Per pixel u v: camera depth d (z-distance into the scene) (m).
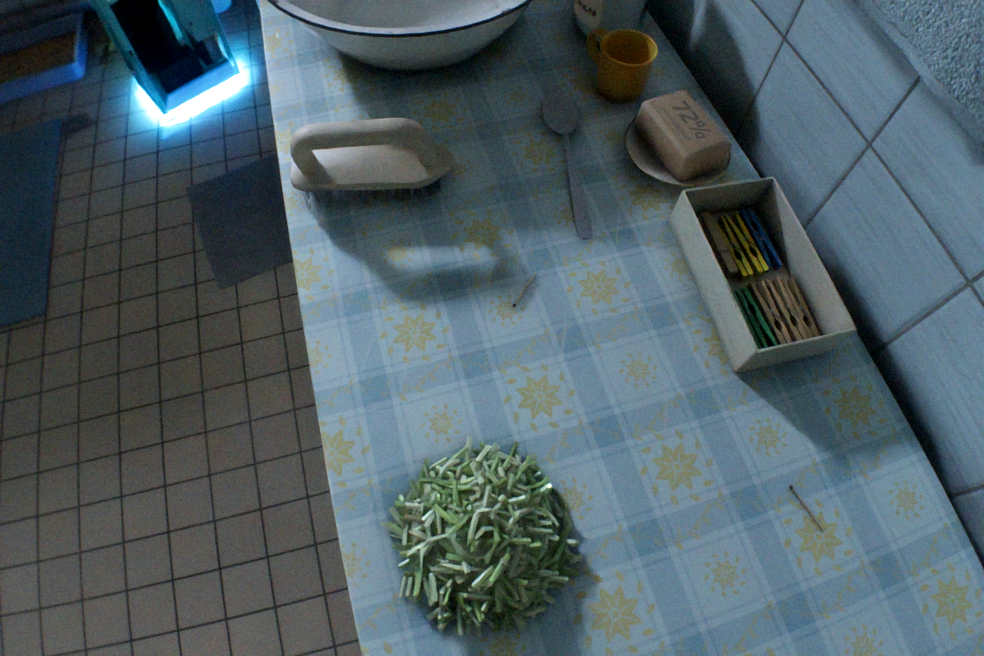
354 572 0.431
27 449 1.218
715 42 0.672
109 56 1.842
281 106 0.658
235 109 1.722
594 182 0.615
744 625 0.418
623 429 0.489
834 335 0.481
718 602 0.426
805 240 0.529
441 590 0.408
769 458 0.480
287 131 0.639
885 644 0.410
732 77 0.660
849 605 0.425
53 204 1.543
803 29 0.531
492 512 0.423
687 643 0.412
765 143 0.635
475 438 0.482
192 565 1.125
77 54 1.741
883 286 0.519
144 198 1.556
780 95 0.590
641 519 0.455
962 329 0.443
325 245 0.569
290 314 1.399
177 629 1.066
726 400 0.504
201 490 1.197
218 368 1.328
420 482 0.451
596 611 0.422
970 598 0.424
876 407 0.503
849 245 0.549
